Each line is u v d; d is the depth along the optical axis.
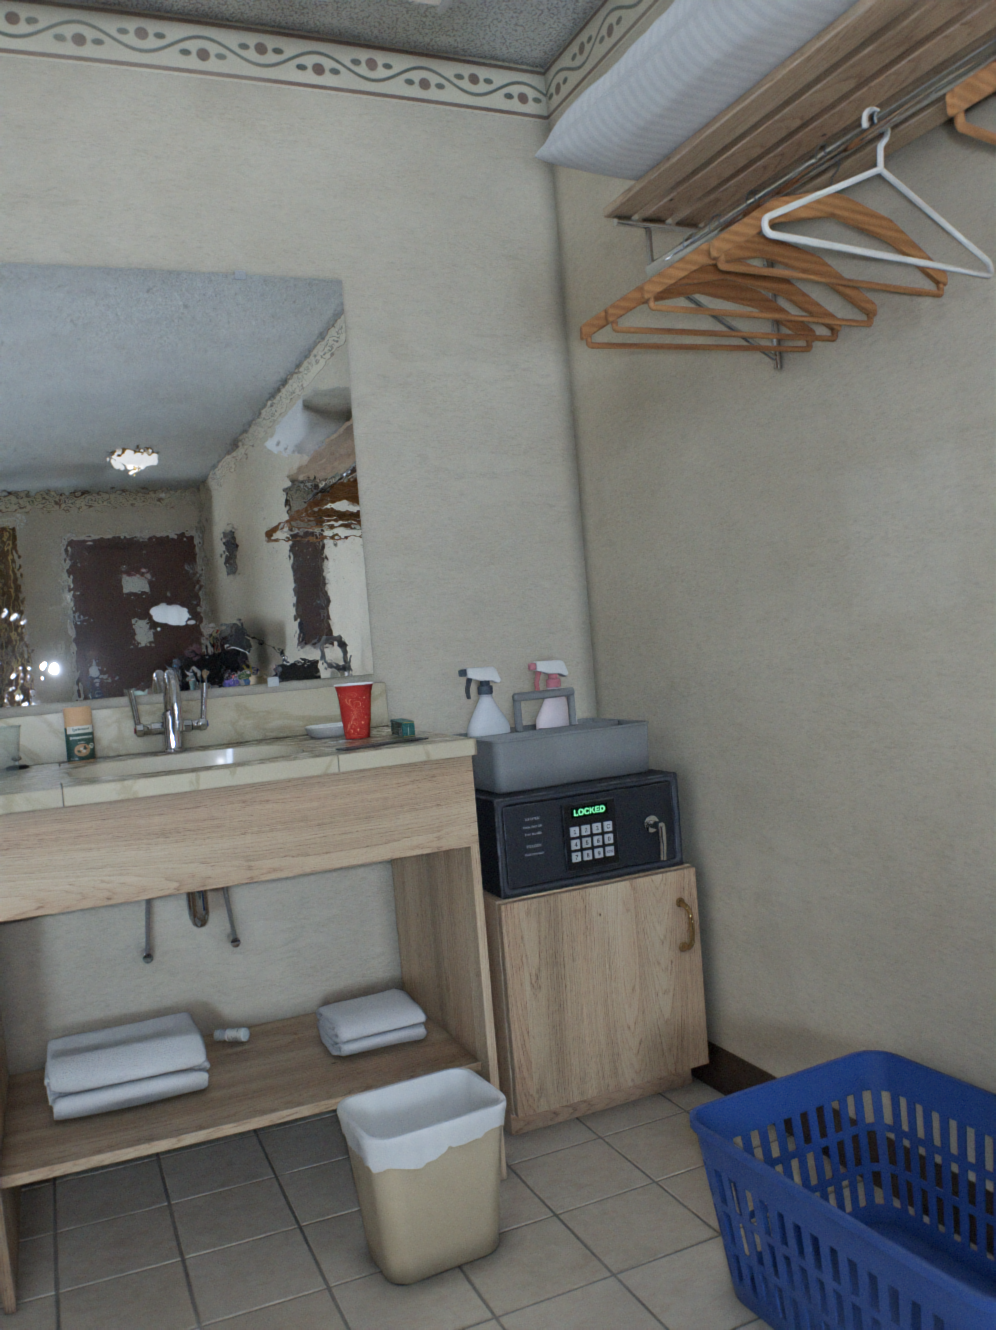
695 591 2.160
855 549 1.724
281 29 2.289
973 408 1.478
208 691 2.214
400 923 2.347
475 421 2.471
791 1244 1.349
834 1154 1.652
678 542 2.202
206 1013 2.203
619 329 1.497
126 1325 1.553
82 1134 1.752
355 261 2.355
